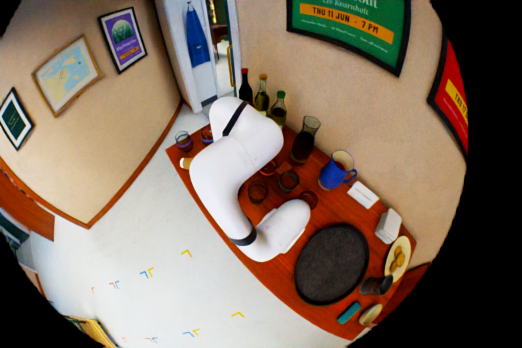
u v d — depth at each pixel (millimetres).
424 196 162
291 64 594
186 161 662
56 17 333
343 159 475
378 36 215
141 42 1335
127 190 1548
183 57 1726
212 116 293
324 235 403
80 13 530
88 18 631
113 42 983
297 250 395
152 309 591
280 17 485
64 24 445
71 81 725
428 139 156
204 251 1071
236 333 434
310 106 629
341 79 431
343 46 340
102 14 741
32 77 353
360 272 231
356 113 436
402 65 182
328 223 434
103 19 770
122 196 1491
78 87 805
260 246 214
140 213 1345
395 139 305
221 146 218
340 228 401
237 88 1038
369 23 215
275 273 351
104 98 1091
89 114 979
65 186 833
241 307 659
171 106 2215
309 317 173
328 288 244
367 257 257
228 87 2837
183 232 1206
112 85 1140
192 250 1081
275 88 762
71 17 471
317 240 398
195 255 1046
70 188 887
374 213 383
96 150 1116
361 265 252
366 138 432
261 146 222
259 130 231
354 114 446
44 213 896
